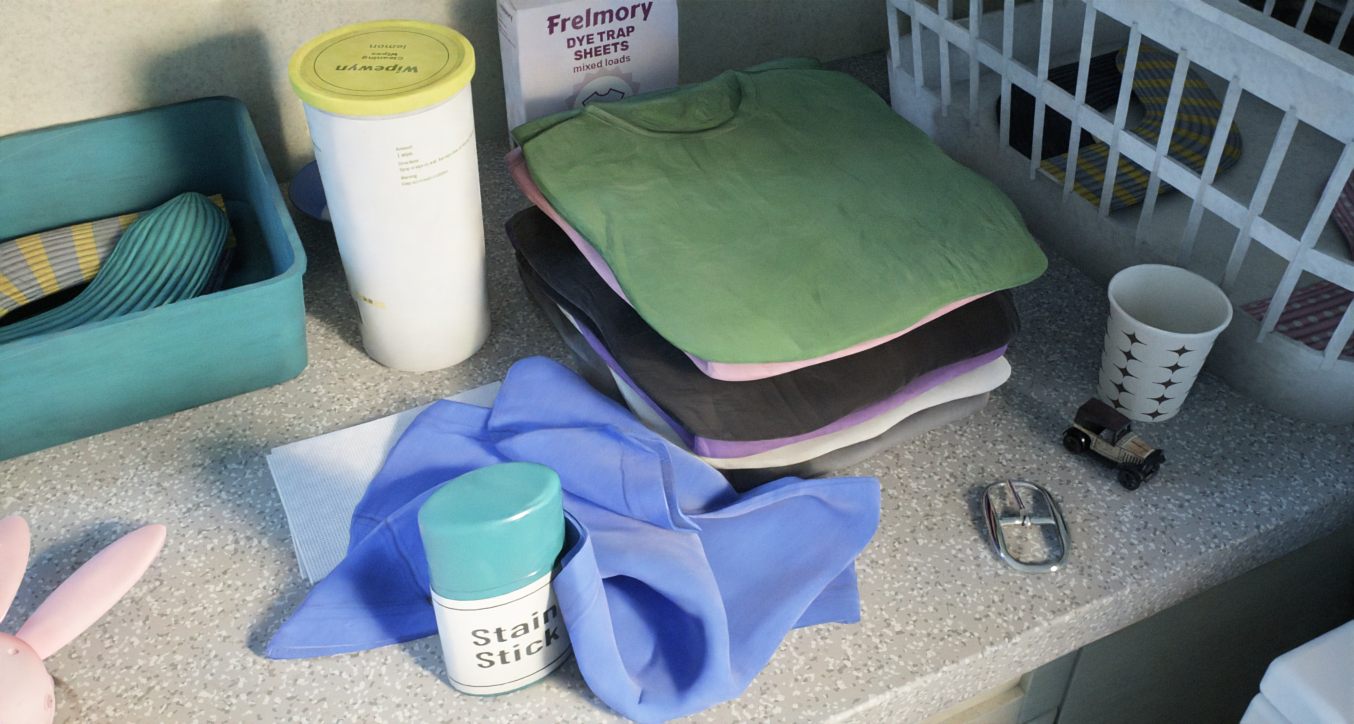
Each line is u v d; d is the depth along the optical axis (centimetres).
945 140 98.5
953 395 73.6
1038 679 77.4
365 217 71.5
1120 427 71.4
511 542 54.0
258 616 64.1
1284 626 92.0
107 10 84.5
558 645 60.5
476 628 56.8
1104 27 116.9
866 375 68.0
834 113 81.5
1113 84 109.5
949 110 96.2
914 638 63.4
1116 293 76.1
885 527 69.4
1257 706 64.6
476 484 54.6
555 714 59.7
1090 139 102.3
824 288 66.5
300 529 68.1
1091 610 65.4
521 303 85.5
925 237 69.9
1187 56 70.9
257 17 89.4
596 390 73.2
